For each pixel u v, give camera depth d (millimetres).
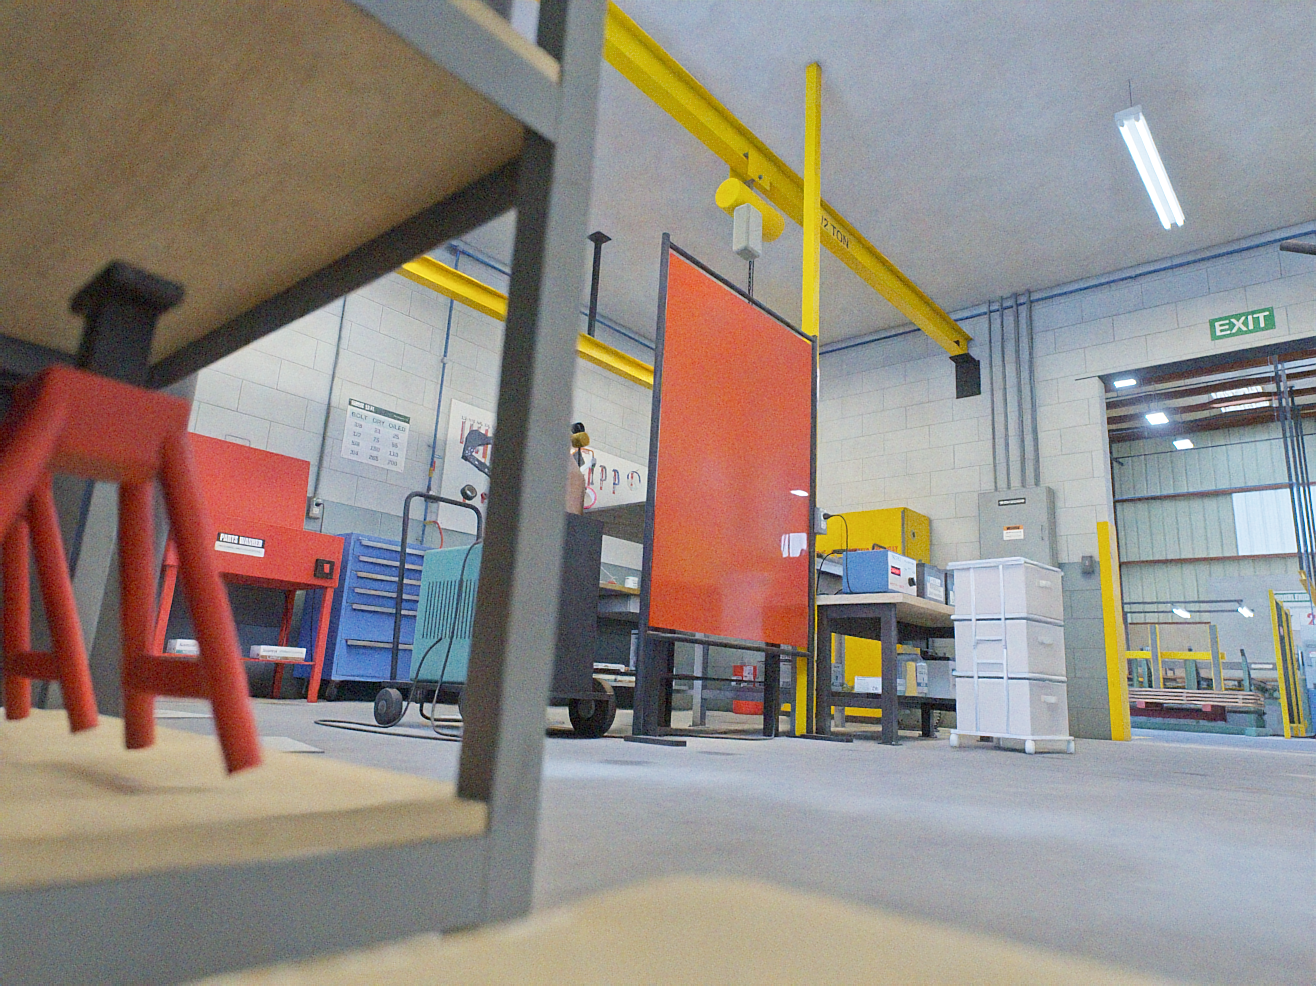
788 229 5871
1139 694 11177
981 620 3660
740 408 3382
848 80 4426
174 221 832
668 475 2978
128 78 631
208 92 641
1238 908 782
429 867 458
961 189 5306
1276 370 14070
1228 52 4100
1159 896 815
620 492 7288
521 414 557
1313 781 2609
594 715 2771
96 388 501
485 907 483
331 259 891
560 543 560
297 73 615
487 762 505
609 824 1058
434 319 6004
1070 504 6035
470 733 521
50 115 679
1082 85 4369
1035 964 221
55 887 331
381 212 795
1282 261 5493
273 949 391
